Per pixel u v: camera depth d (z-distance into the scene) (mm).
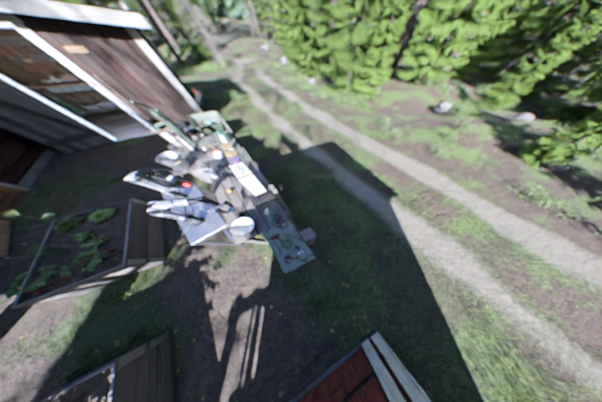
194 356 1181
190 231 1116
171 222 1962
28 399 1045
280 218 1179
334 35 4237
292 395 1060
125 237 1448
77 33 2044
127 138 3344
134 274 1558
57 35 1995
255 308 1382
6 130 2498
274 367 1148
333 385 1009
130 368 957
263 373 1128
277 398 1052
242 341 1237
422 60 4367
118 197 2234
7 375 1113
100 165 2718
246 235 1084
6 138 2480
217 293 1453
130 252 1386
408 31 5410
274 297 1439
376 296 1429
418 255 1690
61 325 1296
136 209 1730
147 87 2794
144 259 1455
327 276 1555
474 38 3999
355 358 1128
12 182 2228
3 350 1198
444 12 3690
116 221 1592
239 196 1323
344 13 3692
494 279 1523
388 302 1391
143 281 1519
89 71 2355
